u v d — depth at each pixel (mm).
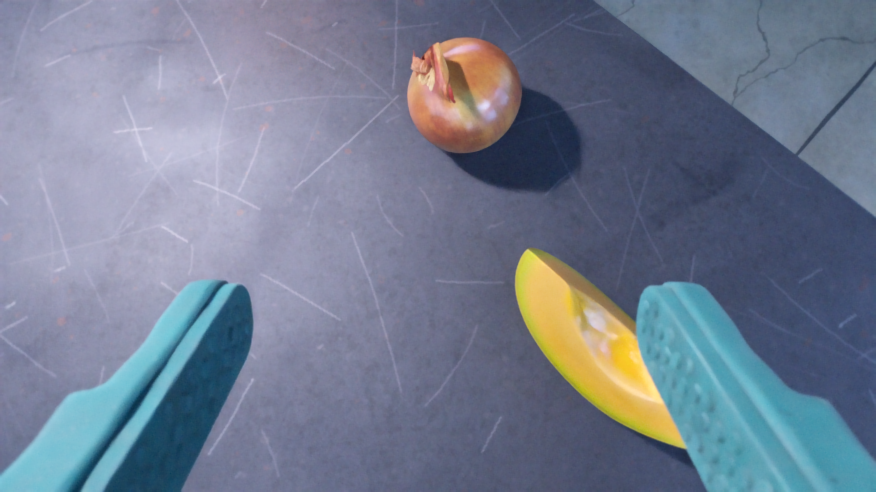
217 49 438
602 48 427
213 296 107
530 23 434
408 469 357
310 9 444
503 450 358
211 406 97
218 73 432
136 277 394
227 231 401
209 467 361
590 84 420
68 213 408
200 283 110
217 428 367
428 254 392
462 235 394
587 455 356
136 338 384
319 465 360
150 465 77
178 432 84
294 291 388
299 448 363
